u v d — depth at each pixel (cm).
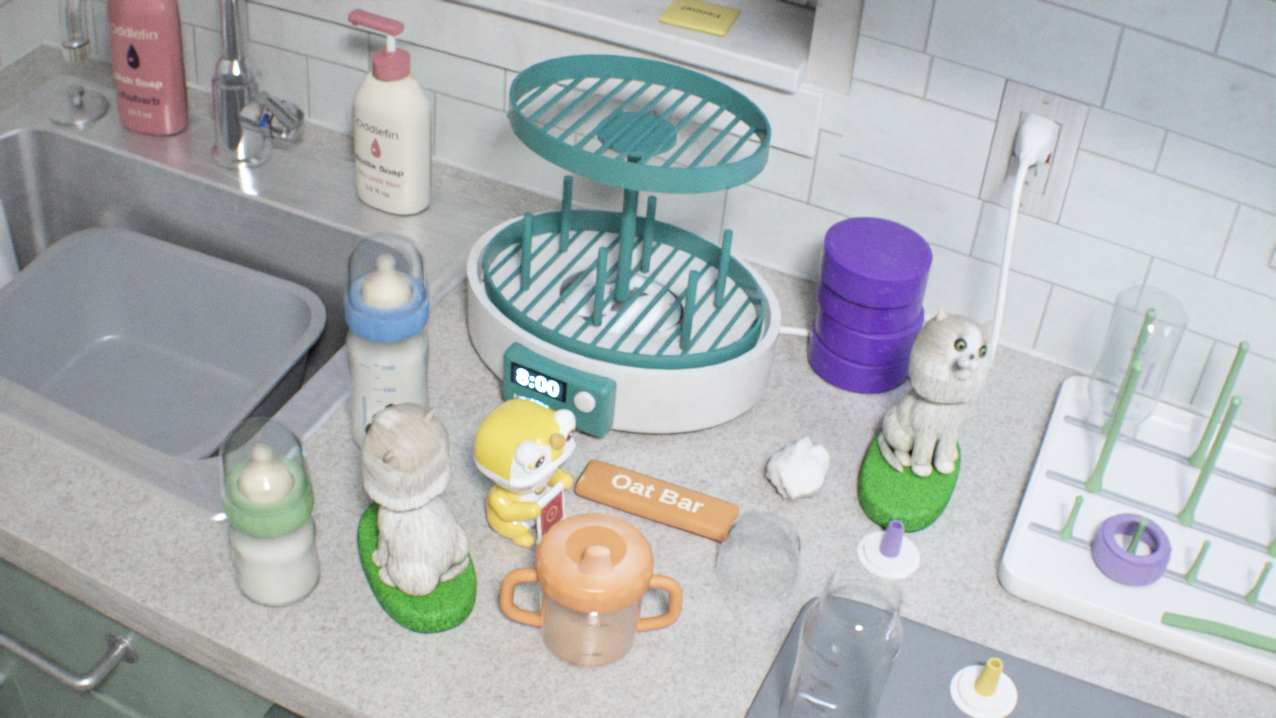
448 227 133.1
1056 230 118.0
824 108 121.2
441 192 137.3
